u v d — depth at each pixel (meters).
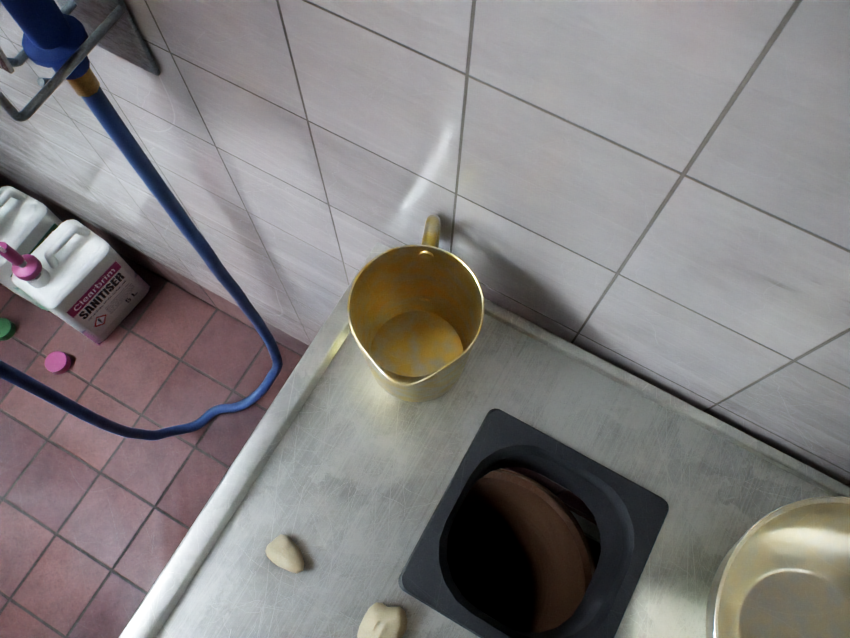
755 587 0.641
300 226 0.873
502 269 0.678
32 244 1.528
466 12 0.405
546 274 0.638
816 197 0.388
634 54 0.368
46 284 1.448
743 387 0.629
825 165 0.366
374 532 0.658
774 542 0.633
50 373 1.639
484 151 0.519
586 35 0.374
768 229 0.431
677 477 0.677
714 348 0.595
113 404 1.614
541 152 0.484
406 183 0.627
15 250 1.370
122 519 1.527
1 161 1.514
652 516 0.658
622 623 0.632
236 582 0.642
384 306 0.693
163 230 1.281
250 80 0.612
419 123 0.532
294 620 0.632
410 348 0.717
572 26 0.374
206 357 1.654
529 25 0.389
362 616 0.633
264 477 0.675
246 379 1.636
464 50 0.434
